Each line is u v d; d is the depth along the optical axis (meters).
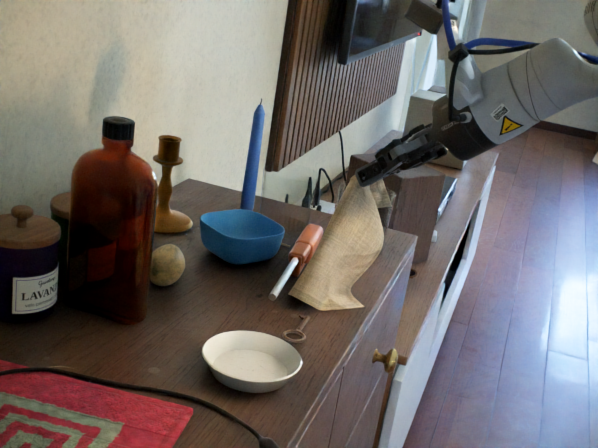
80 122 1.019
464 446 2.203
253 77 1.570
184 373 0.802
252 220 1.139
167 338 0.862
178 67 1.247
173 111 1.268
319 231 1.149
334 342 0.910
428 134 0.880
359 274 1.035
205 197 1.304
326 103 2.035
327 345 0.901
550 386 2.592
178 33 1.218
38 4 0.880
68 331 0.844
